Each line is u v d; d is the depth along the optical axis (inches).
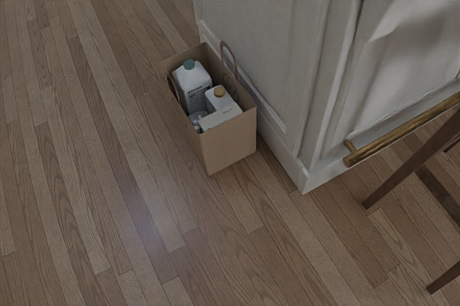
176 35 58.29
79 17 62.31
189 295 37.87
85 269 39.32
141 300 37.60
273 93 36.95
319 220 41.87
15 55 58.13
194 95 43.78
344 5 21.38
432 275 37.89
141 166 46.04
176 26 59.47
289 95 34.48
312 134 34.57
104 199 43.79
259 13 31.20
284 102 35.96
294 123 35.38
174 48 56.71
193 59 45.08
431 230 40.62
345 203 42.84
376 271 38.55
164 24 59.87
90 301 37.45
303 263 39.38
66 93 52.82
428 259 38.87
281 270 39.07
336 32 23.55
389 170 44.88
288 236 41.02
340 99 30.54
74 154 47.21
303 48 27.11
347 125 35.00
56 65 56.09
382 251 39.67
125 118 49.97
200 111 44.81
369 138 41.59
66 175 45.60
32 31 61.25
